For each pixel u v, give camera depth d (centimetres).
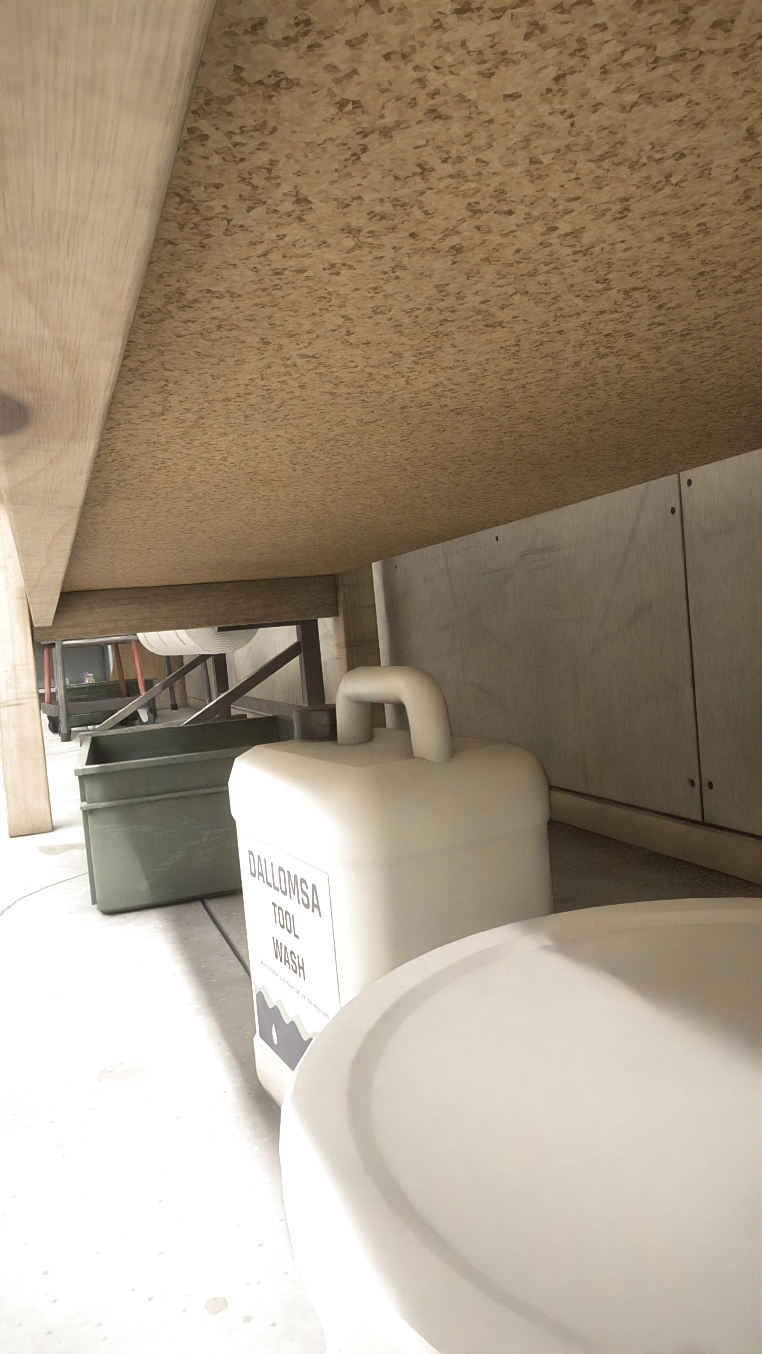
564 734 121.0
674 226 27.0
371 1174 16.6
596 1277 13.9
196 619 161.4
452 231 26.0
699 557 93.1
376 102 19.3
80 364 17.2
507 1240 14.9
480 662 142.1
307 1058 21.3
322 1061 21.1
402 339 35.3
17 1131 55.9
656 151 22.4
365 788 42.4
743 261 30.3
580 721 117.1
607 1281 13.8
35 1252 44.3
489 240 26.8
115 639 319.1
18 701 149.5
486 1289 13.6
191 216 23.7
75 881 116.9
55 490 29.8
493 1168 16.9
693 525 93.5
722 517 89.5
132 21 8.0
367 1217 15.4
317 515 84.7
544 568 121.5
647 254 29.0
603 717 112.1
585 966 26.1
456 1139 17.9
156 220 11.9
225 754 101.5
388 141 20.9
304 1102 19.3
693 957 26.1
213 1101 57.4
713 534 90.9
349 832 42.1
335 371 38.8
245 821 53.6
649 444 63.0
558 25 17.3
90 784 98.8
